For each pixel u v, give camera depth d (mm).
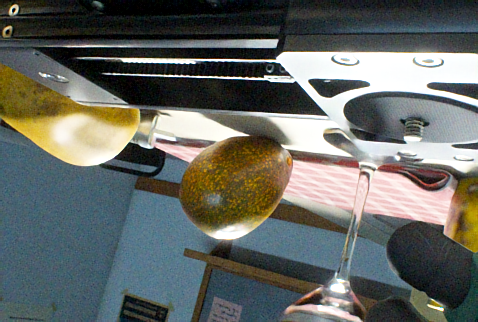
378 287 2205
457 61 153
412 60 159
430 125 205
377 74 173
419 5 156
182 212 2785
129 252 2891
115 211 2898
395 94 185
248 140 449
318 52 166
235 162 429
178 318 2638
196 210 432
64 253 2672
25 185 2456
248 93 279
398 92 184
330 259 2334
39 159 2495
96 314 2885
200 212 430
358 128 231
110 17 222
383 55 159
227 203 422
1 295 2431
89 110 357
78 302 2779
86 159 384
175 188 2825
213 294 2559
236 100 281
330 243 2352
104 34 225
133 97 309
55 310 2670
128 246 2905
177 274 2705
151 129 484
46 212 2561
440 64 159
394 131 221
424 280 107
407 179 433
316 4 170
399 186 494
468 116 188
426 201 532
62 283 2685
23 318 2533
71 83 292
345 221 927
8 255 2433
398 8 158
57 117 347
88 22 228
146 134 481
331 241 2352
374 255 2245
